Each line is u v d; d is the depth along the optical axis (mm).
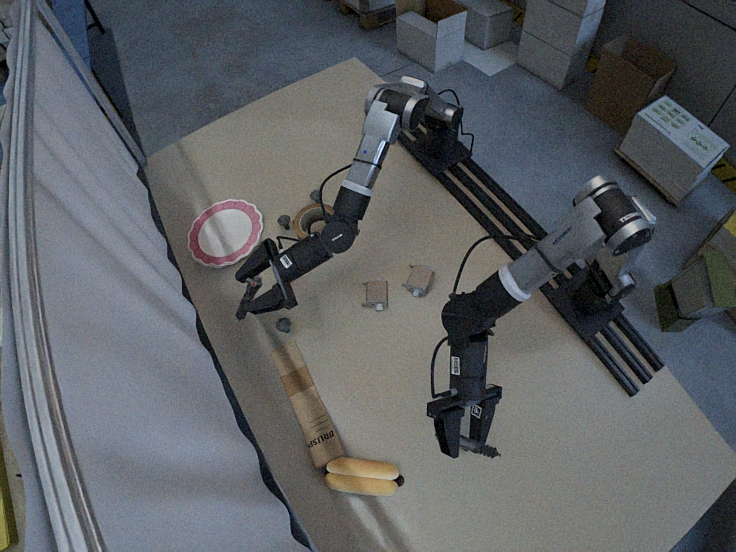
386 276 936
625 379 761
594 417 752
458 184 1047
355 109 1212
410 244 971
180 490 402
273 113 1234
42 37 685
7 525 737
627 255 584
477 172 1037
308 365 850
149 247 838
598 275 729
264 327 897
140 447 394
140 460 379
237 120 1234
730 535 879
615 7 2007
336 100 1240
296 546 649
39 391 230
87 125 794
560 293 856
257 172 1118
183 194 1104
